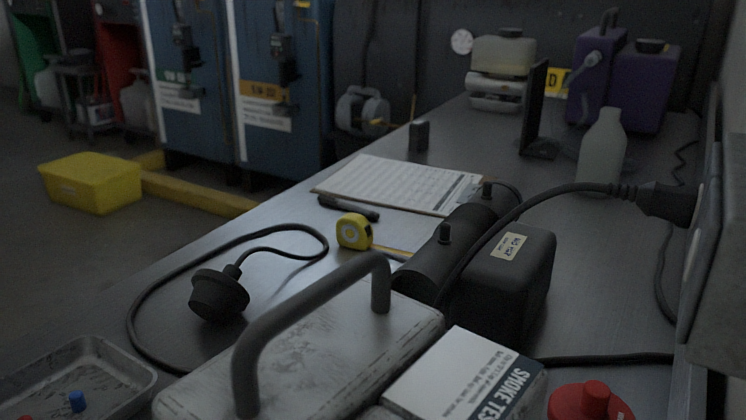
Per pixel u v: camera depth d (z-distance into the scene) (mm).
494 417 310
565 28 2088
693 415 431
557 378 608
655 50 1340
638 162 1232
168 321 694
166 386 591
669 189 430
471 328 649
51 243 2700
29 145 4012
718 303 314
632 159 1249
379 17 2453
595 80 1397
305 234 907
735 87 1151
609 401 523
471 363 350
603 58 1369
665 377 611
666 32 1930
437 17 2323
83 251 2633
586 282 785
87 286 2363
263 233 905
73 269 2486
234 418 295
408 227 934
